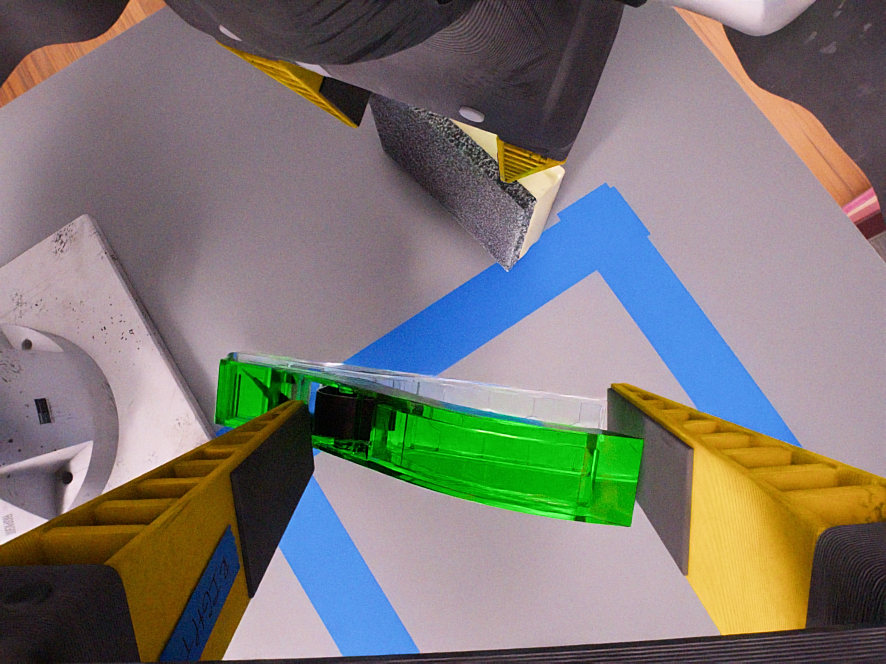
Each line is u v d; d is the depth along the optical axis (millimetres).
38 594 54
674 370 315
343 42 80
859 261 322
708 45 1142
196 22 126
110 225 340
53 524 71
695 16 1154
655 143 337
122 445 306
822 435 307
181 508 75
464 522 305
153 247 336
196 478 87
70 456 281
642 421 113
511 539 303
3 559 64
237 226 337
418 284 327
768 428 308
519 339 320
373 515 307
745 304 320
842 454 305
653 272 324
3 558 64
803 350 314
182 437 306
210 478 86
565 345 319
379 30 78
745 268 323
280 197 339
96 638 55
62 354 290
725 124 338
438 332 322
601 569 299
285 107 349
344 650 296
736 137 336
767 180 331
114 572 60
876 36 272
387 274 329
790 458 85
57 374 279
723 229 327
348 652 296
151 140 348
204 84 353
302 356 323
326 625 299
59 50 1189
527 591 298
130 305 319
